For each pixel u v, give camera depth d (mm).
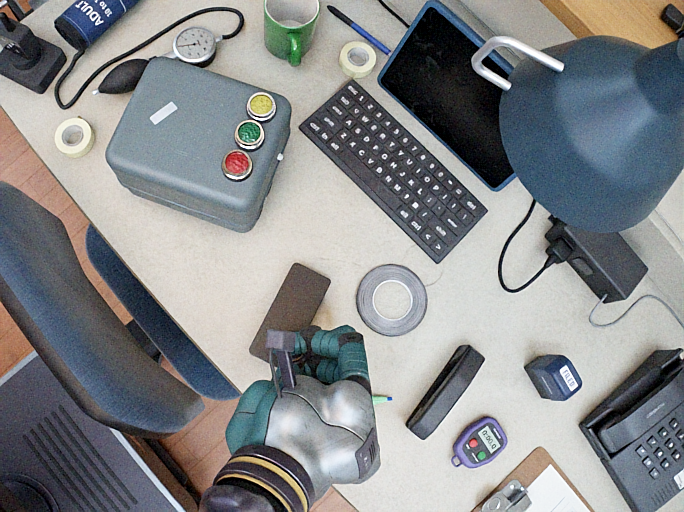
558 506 754
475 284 806
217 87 663
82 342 589
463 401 769
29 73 739
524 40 745
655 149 274
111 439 1101
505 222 832
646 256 826
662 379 760
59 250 734
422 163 813
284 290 739
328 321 764
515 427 773
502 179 804
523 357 795
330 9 852
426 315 786
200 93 659
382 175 807
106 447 1096
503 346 794
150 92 650
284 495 421
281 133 672
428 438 752
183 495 1162
